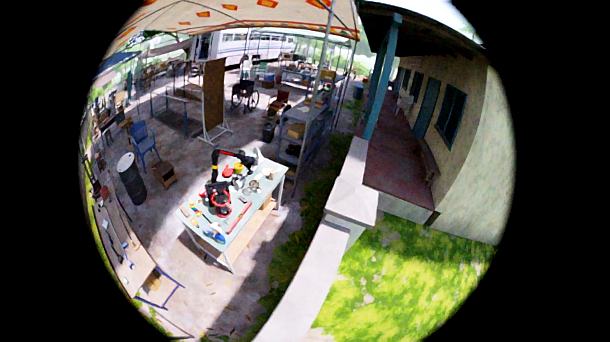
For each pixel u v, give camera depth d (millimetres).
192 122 4130
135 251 779
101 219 674
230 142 3702
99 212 706
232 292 1476
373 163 3176
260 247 2071
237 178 1735
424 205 2454
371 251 2208
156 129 3653
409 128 5338
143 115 4190
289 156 2891
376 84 3856
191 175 2767
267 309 1388
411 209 2582
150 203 2044
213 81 2951
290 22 3484
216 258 1644
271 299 1512
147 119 4008
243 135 3986
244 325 1121
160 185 2394
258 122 4562
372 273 1907
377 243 2326
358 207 1152
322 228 1200
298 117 2438
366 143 2295
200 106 4967
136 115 4154
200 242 1737
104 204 853
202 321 954
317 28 3670
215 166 1589
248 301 1430
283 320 630
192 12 2441
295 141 2606
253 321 1204
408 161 3506
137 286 489
